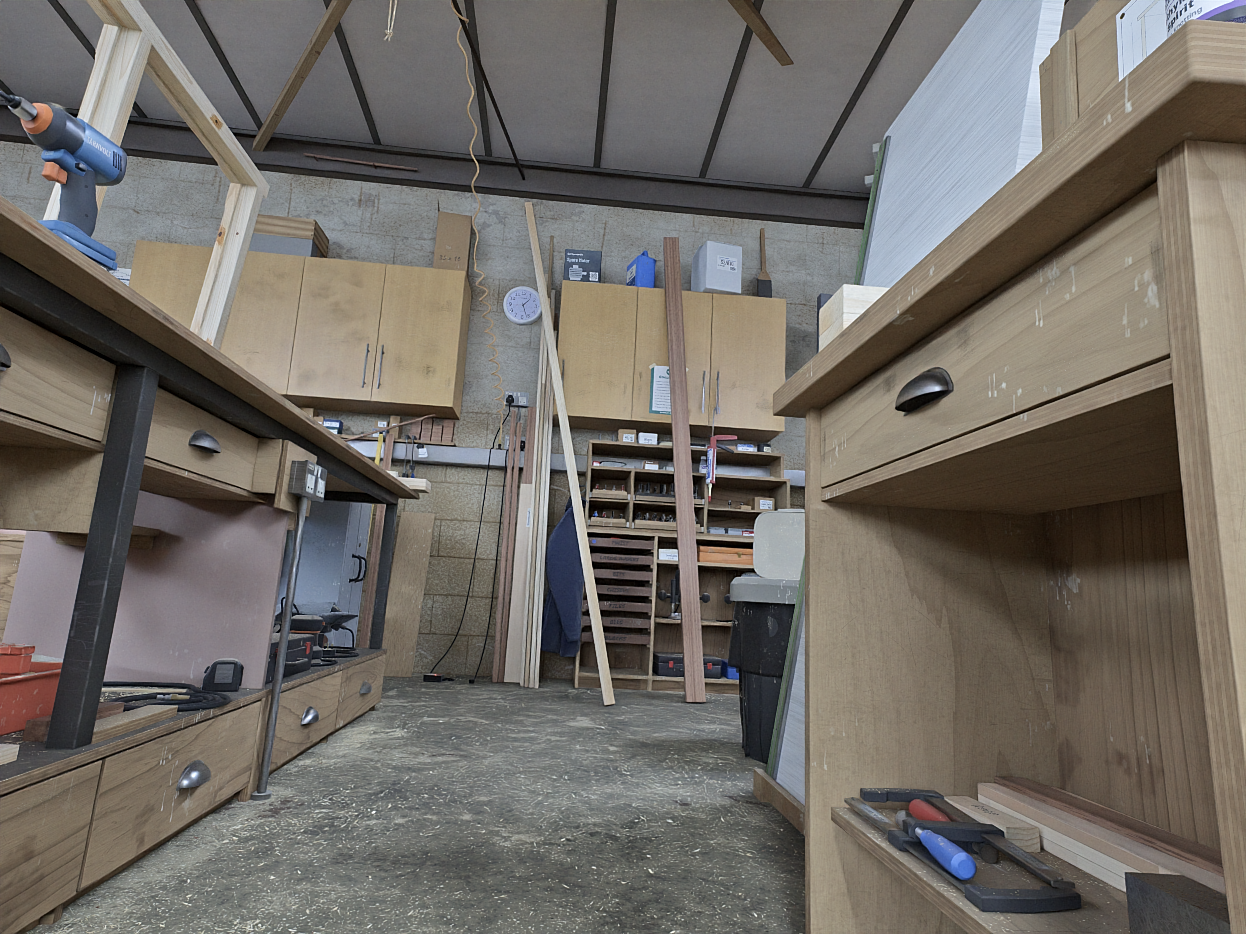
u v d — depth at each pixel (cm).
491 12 362.4
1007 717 105.5
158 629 167.0
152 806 122.0
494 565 421.1
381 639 281.5
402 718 266.7
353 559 317.8
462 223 430.9
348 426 428.2
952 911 70.8
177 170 447.0
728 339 424.1
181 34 387.7
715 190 475.6
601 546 394.4
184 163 448.2
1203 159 46.3
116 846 112.9
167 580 169.0
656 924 110.5
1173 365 45.8
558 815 160.8
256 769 164.2
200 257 405.9
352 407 418.6
